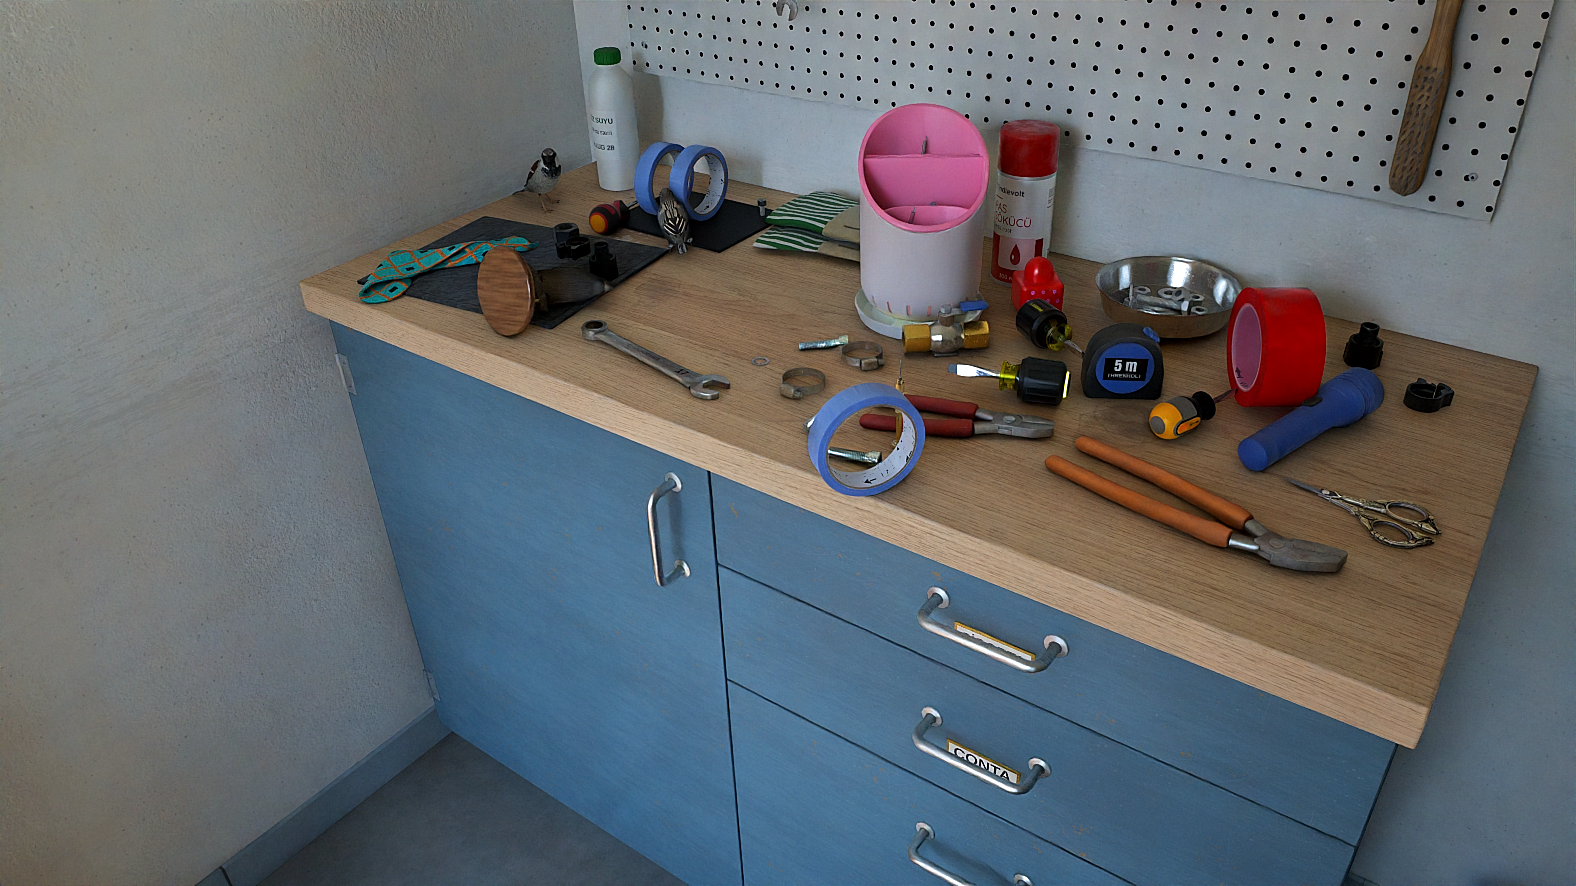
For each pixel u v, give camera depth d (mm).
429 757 1842
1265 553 848
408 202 1521
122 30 1161
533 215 1524
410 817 1739
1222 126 1157
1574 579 1167
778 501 1044
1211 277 1214
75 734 1348
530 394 1172
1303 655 766
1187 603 816
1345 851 837
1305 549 843
